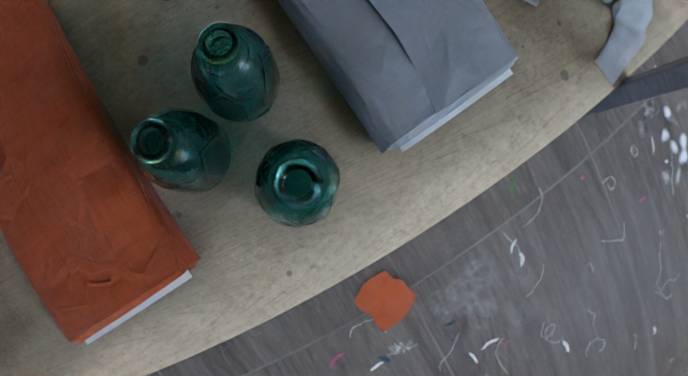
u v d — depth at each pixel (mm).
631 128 684
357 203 475
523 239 664
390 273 661
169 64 491
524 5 499
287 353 648
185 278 435
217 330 460
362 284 660
